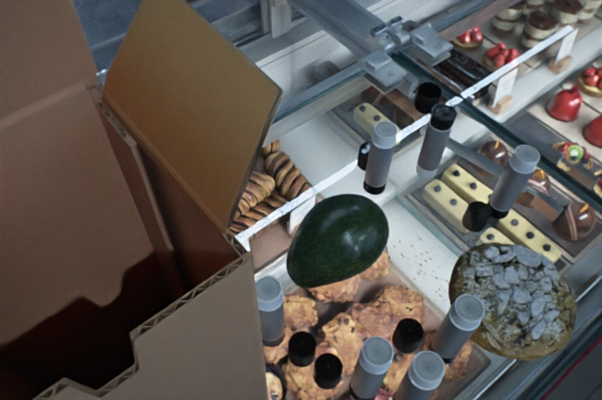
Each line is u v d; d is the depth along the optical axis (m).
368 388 0.429
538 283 0.505
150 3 0.194
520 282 0.511
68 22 0.189
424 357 0.392
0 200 0.221
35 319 0.285
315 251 0.484
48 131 0.214
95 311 0.317
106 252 0.288
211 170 0.178
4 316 0.267
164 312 0.159
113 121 0.214
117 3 0.951
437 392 0.736
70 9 0.187
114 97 0.212
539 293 0.500
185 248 0.246
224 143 0.174
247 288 0.181
